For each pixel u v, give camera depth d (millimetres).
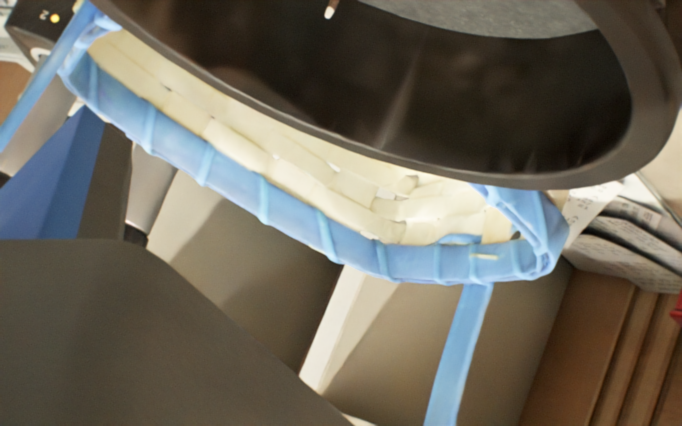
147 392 54
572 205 662
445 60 276
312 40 282
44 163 114
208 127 480
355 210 503
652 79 182
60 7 638
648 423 747
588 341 799
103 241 66
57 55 370
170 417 54
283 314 905
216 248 841
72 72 435
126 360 55
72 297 59
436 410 436
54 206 91
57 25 635
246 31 277
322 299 939
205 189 825
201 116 476
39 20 636
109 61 454
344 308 637
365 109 278
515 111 261
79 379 52
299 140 497
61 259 63
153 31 263
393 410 677
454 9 268
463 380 430
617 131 219
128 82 460
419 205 493
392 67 280
